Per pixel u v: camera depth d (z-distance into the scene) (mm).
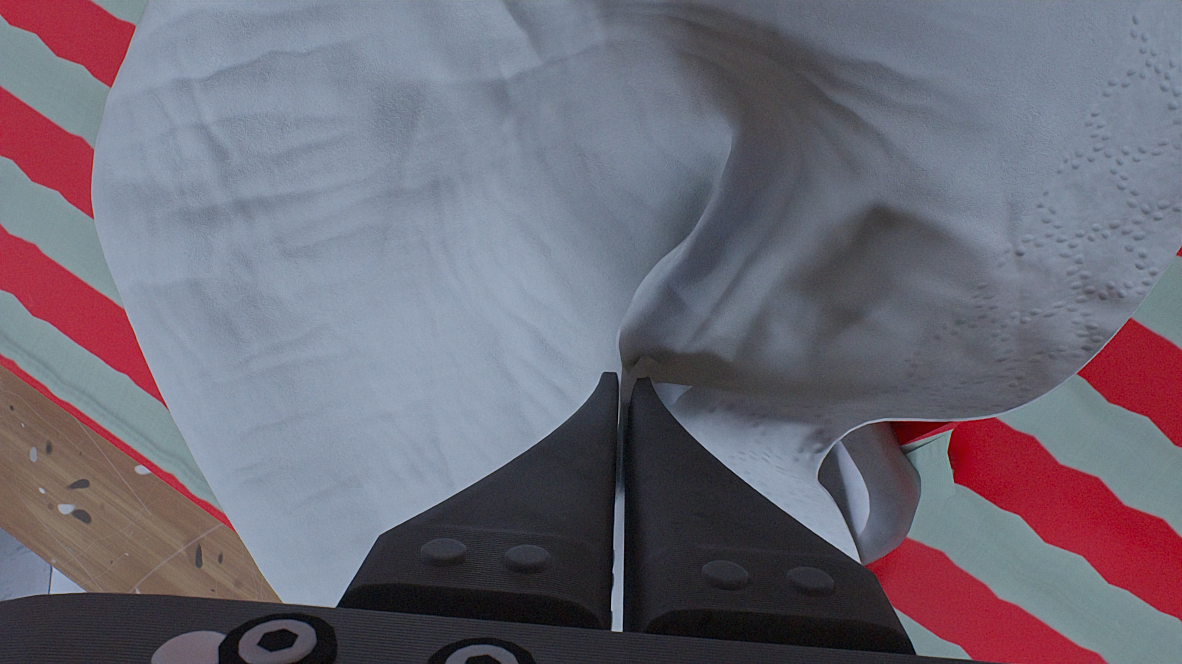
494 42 193
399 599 79
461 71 194
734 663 66
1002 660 194
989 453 189
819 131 167
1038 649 192
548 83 175
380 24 196
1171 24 169
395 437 193
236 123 192
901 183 180
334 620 69
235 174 193
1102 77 173
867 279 176
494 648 66
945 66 179
